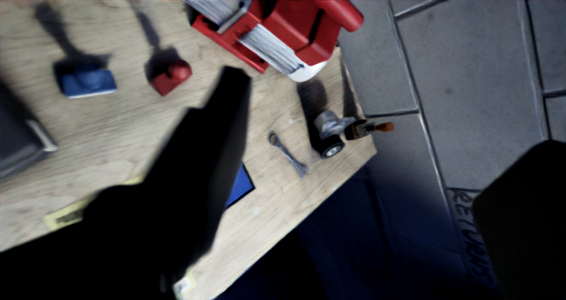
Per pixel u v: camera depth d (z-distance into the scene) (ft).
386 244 3.153
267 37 1.497
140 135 1.447
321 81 2.146
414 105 2.104
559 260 0.200
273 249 5.321
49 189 1.237
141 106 1.451
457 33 1.674
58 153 1.256
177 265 0.174
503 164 1.839
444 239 2.507
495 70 1.624
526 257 0.225
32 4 1.213
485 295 2.466
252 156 1.810
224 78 0.221
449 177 2.175
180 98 1.562
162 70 1.510
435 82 1.908
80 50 1.306
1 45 1.157
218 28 1.581
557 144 0.228
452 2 1.618
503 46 1.544
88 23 1.325
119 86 1.395
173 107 1.541
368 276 3.792
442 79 1.865
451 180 2.175
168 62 1.528
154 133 1.485
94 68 1.134
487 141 1.843
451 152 2.065
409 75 2.034
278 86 1.927
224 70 0.228
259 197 1.834
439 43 1.772
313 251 4.659
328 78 2.187
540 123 1.596
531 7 1.393
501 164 1.848
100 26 1.352
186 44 1.583
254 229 1.811
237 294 4.897
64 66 1.272
